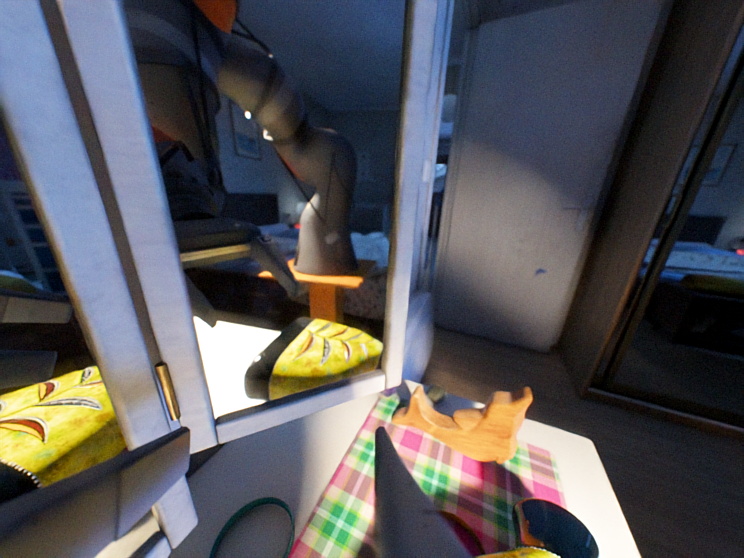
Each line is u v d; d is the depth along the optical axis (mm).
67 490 69
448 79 2843
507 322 1925
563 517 204
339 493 268
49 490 69
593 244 1679
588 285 1635
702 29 1050
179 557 219
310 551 224
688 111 1034
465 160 1738
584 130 1444
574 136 1469
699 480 1057
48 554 63
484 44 1524
